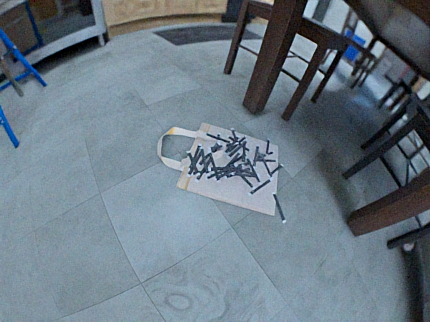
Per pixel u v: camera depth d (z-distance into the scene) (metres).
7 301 0.229
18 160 0.506
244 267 0.409
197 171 0.511
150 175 0.529
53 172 0.499
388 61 2.346
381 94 1.470
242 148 0.602
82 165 0.525
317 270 0.400
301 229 0.469
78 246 0.392
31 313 0.244
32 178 0.475
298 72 1.067
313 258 0.420
